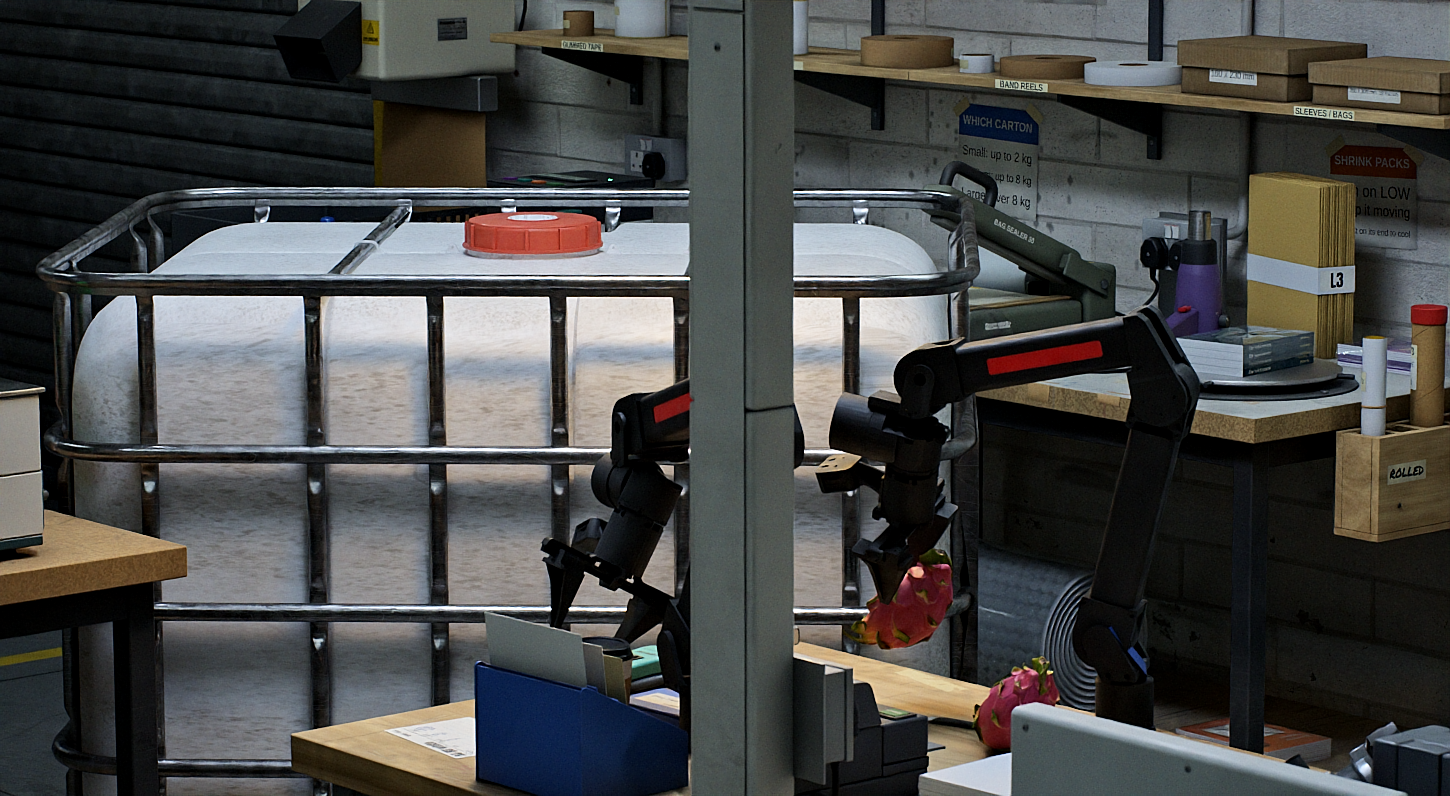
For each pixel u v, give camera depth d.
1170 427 4.341
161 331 5.566
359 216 8.839
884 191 6.458
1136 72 7.290
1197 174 7.479
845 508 5.511
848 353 5.477
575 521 5.551
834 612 5.521
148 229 9.991
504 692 4.200
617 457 4.446
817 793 4.072
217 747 5.621
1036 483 7.869
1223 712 7.235
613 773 4.151
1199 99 7.092
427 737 4.424
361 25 8.610
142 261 6.224
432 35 8.649
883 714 4.156
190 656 5.603
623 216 8.079
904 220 8.069
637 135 8.586
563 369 5.499
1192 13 7.445
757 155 3.678
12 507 5.197
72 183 10.225
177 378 5.550
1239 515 6.498
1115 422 6.685
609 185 8.049
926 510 4.468
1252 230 7.141
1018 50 7.787
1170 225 7.266
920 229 8.038
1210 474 7.528
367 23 8.595
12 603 5.143
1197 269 7.025
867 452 4.442
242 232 6.239
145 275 5.492
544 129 8.888
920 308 5.647
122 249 10.081
